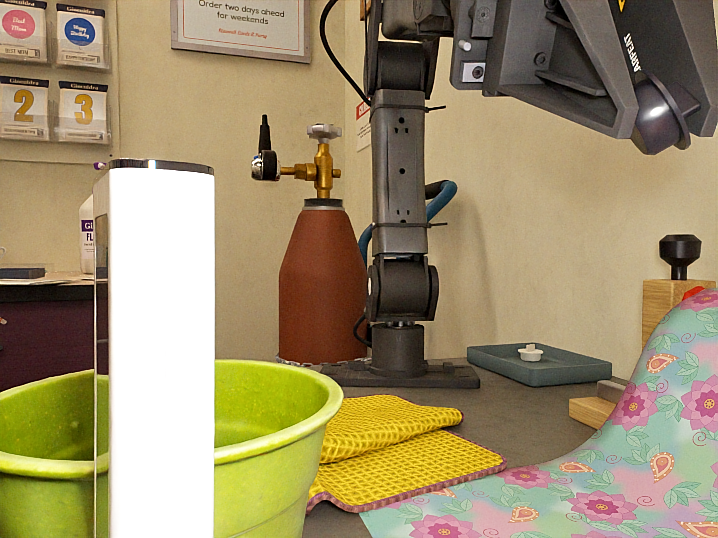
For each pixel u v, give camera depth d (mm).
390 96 624
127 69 1750
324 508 335
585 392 607
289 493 160
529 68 247
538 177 840
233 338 1875
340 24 1945
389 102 624
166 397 89
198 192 91
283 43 1881
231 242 1862
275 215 1902
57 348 1166
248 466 145
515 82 249
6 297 1110
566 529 313
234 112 1850
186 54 1799
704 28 204
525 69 247
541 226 833
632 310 661
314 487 322
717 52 200
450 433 460
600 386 519
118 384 88
